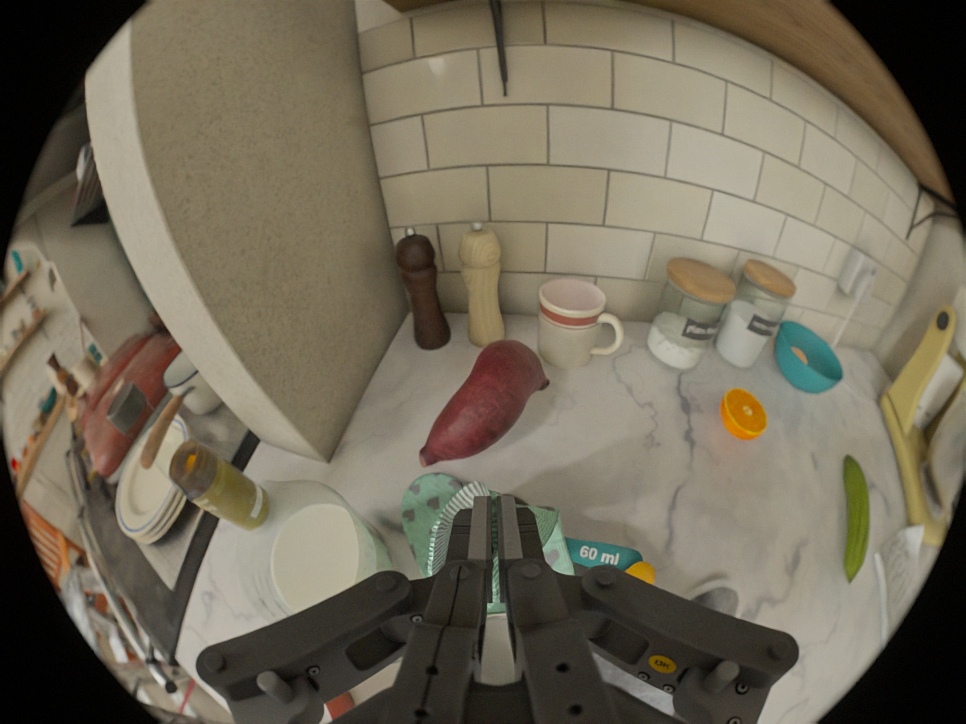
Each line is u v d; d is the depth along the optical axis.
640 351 0.381
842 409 0.236
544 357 0.373
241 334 0.166
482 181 0.320
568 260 0.379
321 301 0.260
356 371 0.334
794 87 0.110
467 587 0.055
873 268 0.181
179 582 0.133
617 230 0.335
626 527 0.213
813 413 0.250
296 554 0.147
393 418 0.325
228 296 0.150
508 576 0.059
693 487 0.228
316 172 0.215
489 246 0.309
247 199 0.148
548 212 0.336
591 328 0.321
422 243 0.314
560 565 0.171
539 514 0.172
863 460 0.163
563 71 0.209
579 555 0.175
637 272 0.370
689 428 0.280
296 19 0.101
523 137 0.275
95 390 0.283
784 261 0.287
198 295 0.125
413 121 0.271
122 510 0.138
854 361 0.300
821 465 0.192
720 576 0.155
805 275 0.283
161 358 0.347
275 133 0.151
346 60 0.190
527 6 0.155
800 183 0.198
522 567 0.060
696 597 0.145
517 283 0.417
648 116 0.225
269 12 0.072
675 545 0.190
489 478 0.265
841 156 0.130
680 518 0.208
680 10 0.108
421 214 0.361
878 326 0.257
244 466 0.269
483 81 0.231
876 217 0.143
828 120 0.109
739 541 0.173
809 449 0.215
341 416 0.304
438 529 0.101
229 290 0.150
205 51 0.051
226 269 0.144
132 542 0.137
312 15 0.112
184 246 0.106
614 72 0.197
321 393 0.268
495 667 0.134
